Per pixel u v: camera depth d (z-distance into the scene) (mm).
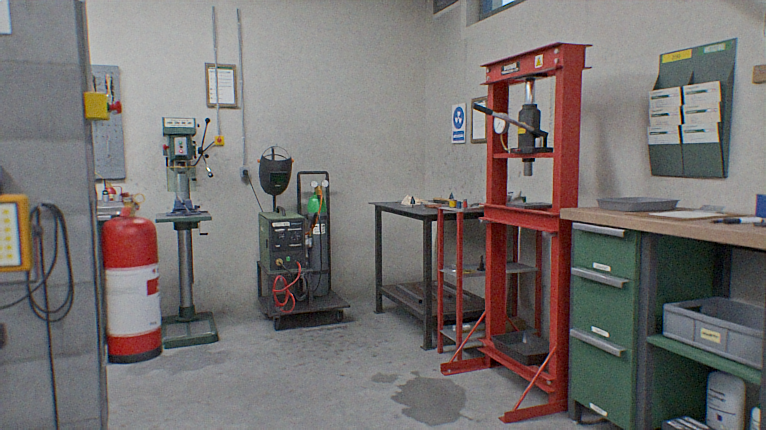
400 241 4527
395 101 4397
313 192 4218
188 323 3643
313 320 3858
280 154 4099
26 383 1521
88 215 1535
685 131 2198
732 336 1722
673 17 2295
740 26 2039
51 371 1513
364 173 4356
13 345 1501
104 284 1609
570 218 2217
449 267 3182
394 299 3707
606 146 2662
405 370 2944
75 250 1533
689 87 2170
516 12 3290
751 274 2039
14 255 1079
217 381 2830
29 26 1449
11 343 1499
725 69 2092
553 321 2441
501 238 2960
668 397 2087
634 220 1915
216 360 3118
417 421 2381
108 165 3661
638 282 1981
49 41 1468
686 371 2109
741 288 2076
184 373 2942
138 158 3751
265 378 2858
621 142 2575
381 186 4420
